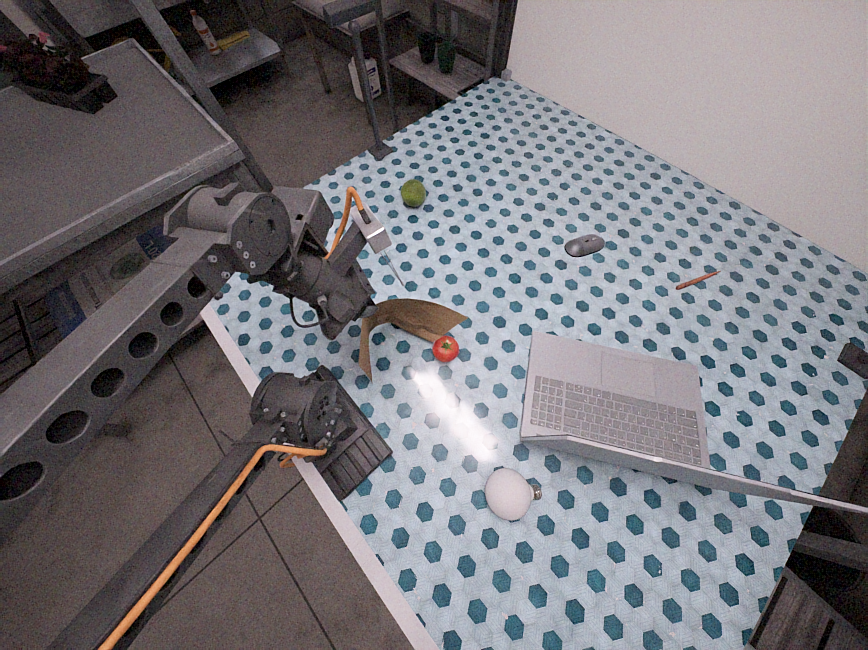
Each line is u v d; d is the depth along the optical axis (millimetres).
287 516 1118
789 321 650
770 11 568
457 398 597
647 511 508
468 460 549
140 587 207
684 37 680
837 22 520
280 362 637
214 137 826
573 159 883
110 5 1540
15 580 1044
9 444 130
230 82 2392
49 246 665
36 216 716
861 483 1100
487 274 719
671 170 856
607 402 573
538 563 482
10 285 661
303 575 1041
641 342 638
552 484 529
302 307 692
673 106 778
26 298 1253
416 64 1626
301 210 319
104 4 1525
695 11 642
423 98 2179
